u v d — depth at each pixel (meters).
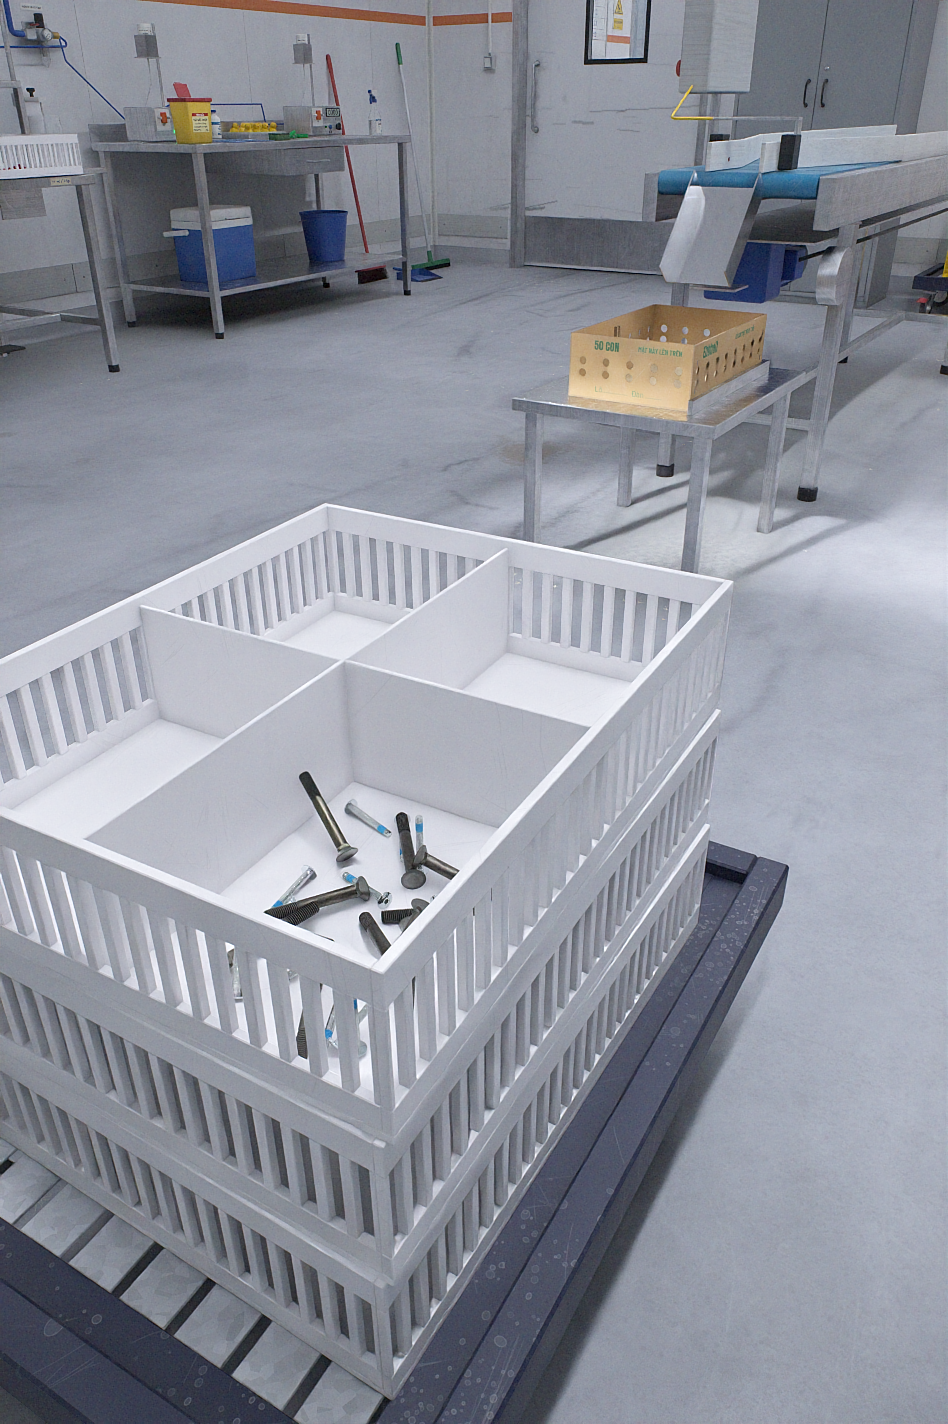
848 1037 1.313
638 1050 1.039
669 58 6.503
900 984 1.391
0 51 4.750
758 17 5.605
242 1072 0.670
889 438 3.649
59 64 4.999
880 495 3.121
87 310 5.475
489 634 1.112
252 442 3.659
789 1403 0.944
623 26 9.238
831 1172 1.147
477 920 0.663
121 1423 0.730
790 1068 1.271
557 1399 0.948
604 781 0.803
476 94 7.133
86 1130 0.858
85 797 0.924
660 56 6.526
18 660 0.877
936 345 5.036
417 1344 0.771
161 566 2.675
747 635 2.306
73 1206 0.896
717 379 2.415
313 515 1.181
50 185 4.123
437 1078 0.655
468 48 7.028
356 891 0.791
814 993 1.378
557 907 0.778
